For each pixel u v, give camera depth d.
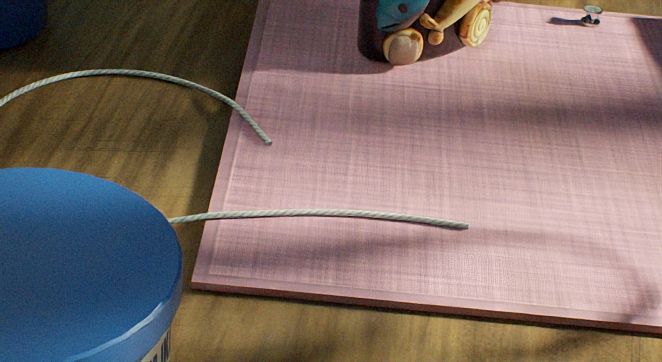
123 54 0.691
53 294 0.408
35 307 0.402
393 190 0.589
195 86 0.662
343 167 0.603
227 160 0.599
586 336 0.517
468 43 0.708
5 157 0.594
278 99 0.654
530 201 0.591
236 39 0.718
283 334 0.501
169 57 0.693
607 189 0.606
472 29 0.703
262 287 0.519
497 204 0.587
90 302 0.406
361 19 0.687
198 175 0.595
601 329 0.522
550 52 0.728
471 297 0.525
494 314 0.520
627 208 0.593
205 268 0.526
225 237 0.546
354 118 0.644
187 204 0.573
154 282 0.418
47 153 0.600
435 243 0.556
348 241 0.552
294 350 0.494
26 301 0.404
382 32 0.683
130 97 0.652
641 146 0.644
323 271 0.531
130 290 0.413
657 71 0.719
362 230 0.560
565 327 0.521
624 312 0.525
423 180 0.599
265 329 0.503
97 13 0.732
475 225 0.571
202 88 0.659
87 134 0.617
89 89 0.655
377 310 0.520
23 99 0.641
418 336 0.508
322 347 0.497
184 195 0.579
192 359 0.484
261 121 0.633
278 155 0.607
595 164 0.625
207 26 0.729
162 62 0.687
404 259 0.544
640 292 0.538
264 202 0.572
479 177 0.606
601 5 0.803
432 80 0.686
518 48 0.729
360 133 0.631
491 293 0.528
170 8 0.745
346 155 0.612
